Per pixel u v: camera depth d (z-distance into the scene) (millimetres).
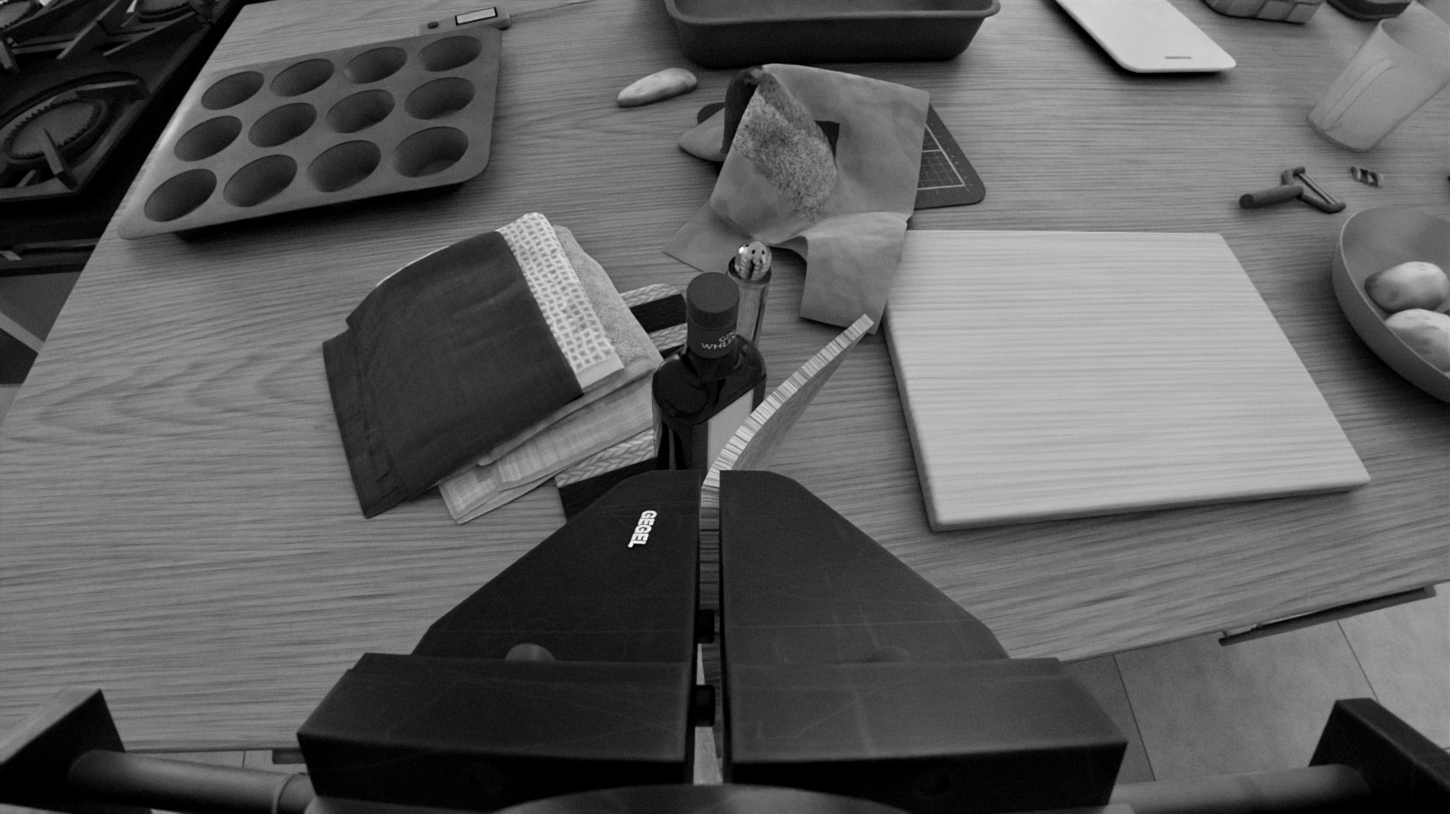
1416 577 346
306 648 335
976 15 565
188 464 394
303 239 501
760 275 340
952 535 369
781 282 468
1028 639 337
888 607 79
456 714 51
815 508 111
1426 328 410
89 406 419
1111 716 1106
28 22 855
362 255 489
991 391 399
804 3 689
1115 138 570
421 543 369
